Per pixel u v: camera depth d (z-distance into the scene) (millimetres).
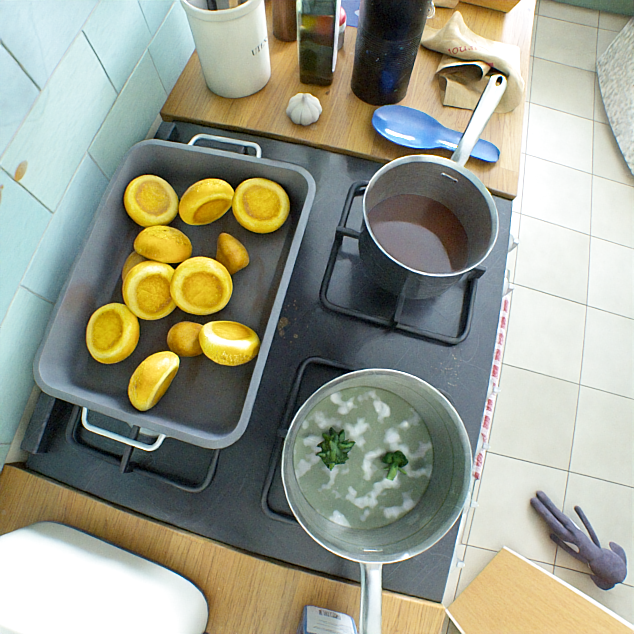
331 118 633
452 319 553
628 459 1342
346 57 672
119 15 472
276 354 540
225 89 626
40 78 391
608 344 1460
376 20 497
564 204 1626
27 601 302
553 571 1246
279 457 504
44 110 408
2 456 478
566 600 891
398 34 507
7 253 414
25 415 512
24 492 478
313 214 595
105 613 320
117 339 458
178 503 487
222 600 447
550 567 1248
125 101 539
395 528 417
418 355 539
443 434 417
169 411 472
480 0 699
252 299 514
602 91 1745
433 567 466
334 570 466
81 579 355
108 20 457
